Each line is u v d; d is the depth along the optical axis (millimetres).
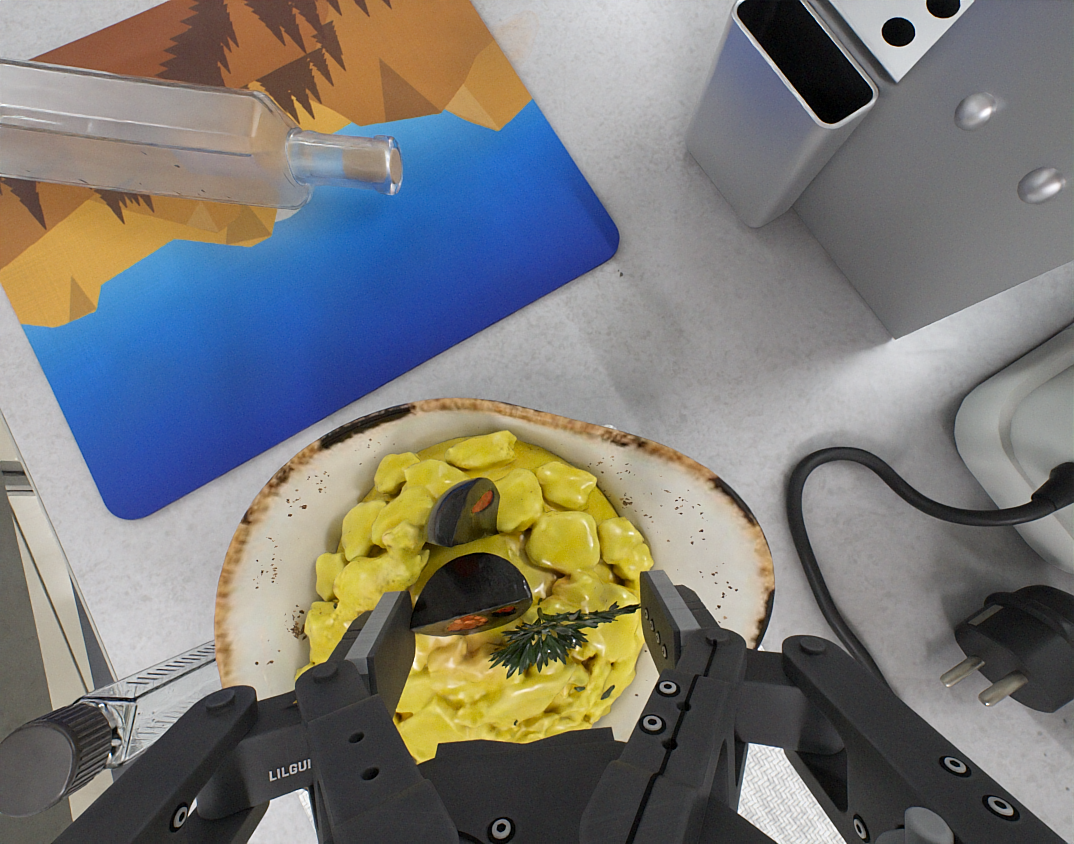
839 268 257
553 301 254
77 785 139
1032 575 233
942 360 249
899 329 242
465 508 149
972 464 231
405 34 275
